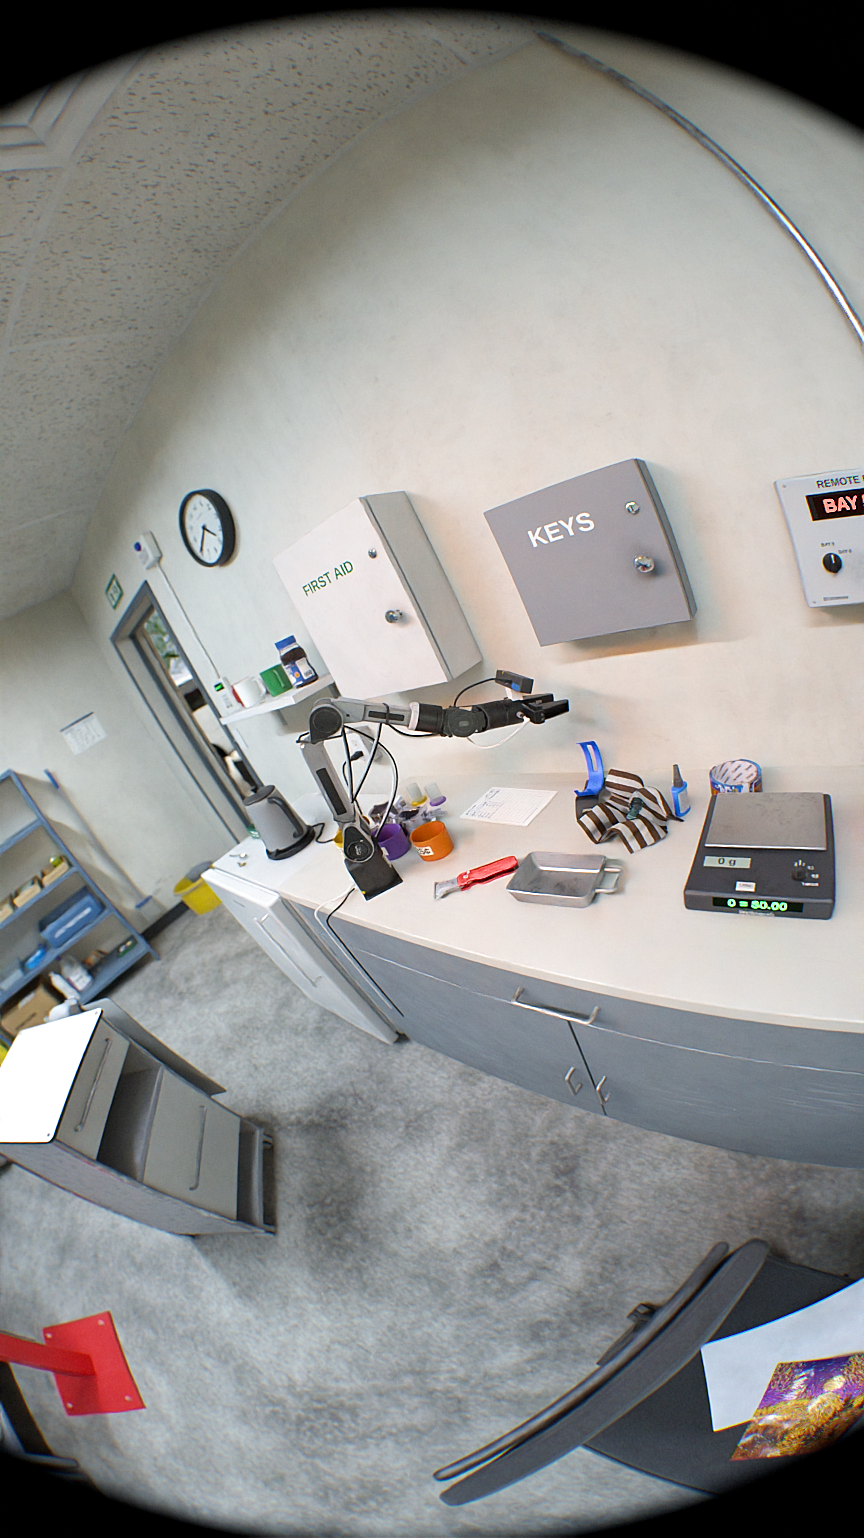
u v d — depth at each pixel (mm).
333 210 412
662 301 363
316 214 429
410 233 428
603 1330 396
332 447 911
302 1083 1498
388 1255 772
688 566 667
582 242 333
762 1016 398
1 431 793
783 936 464
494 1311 537
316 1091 1444
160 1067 1034
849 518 396
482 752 1255
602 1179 817
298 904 1166
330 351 724
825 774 665
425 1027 1234
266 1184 1086
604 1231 671
